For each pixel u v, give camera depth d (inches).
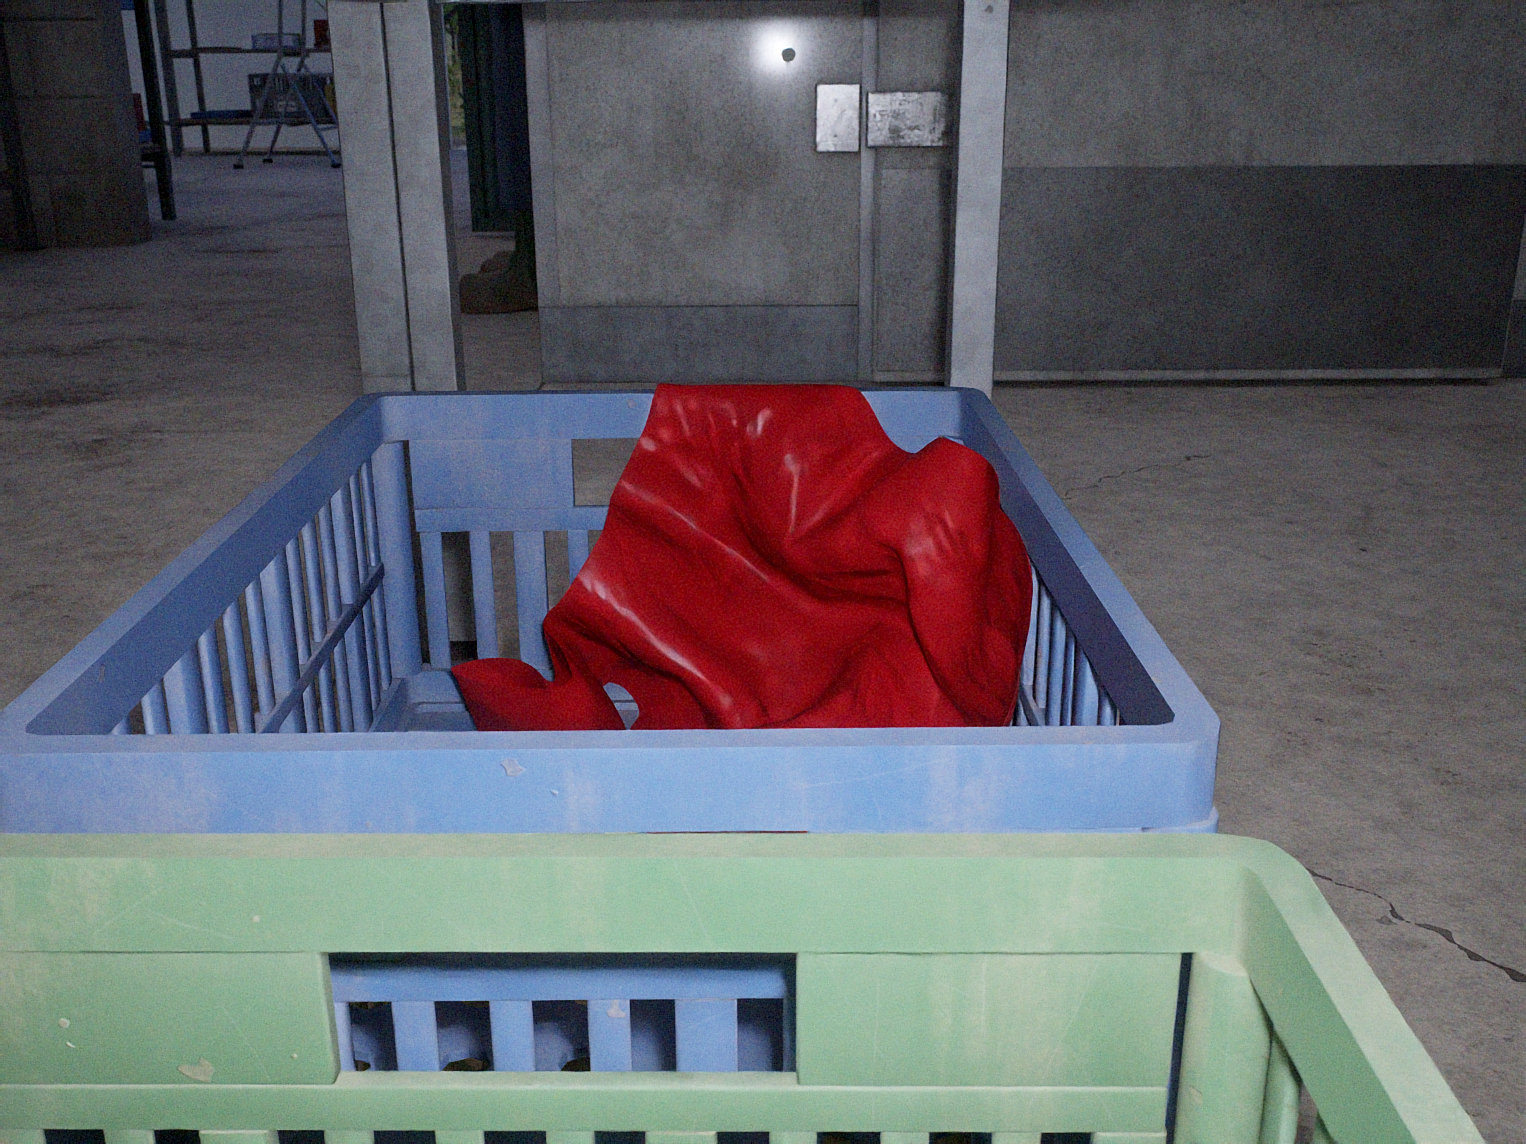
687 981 14.51
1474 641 50.80
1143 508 66.06
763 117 87.92
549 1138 12.88
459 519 29.09
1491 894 35.52
